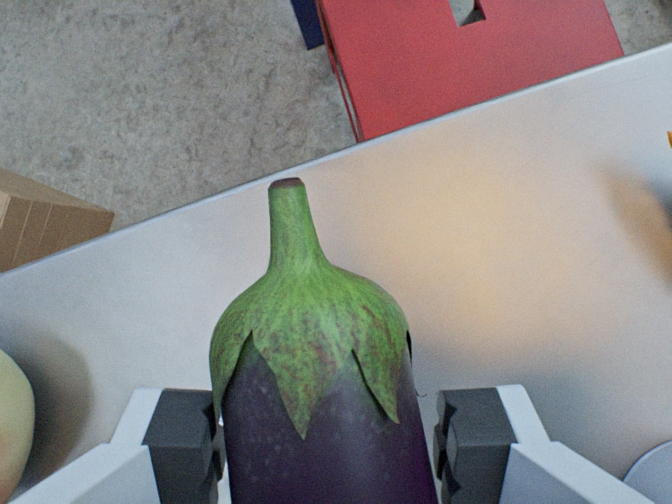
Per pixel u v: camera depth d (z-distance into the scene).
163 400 0.096
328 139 0.997
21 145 1.091
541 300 0.218
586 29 0.507
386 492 0.081
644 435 0.209
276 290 0.088
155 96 1.050
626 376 0.211
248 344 0.084
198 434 0.088
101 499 0.078
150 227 0.243
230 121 1.025
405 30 0.533
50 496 0.073
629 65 0.216
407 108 0.529
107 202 1.054
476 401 0.095
